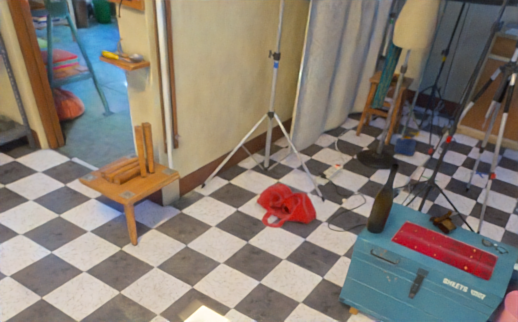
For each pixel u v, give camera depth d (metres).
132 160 2.281
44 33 4.867
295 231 2.548
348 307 2.122
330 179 3.052
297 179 3.005
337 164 3.144
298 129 3.120
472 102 2.429
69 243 2.267
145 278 2.130
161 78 2.108
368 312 2.023
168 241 2.361
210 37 2.282
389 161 3.292
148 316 1.952
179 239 2.384
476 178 3.288
